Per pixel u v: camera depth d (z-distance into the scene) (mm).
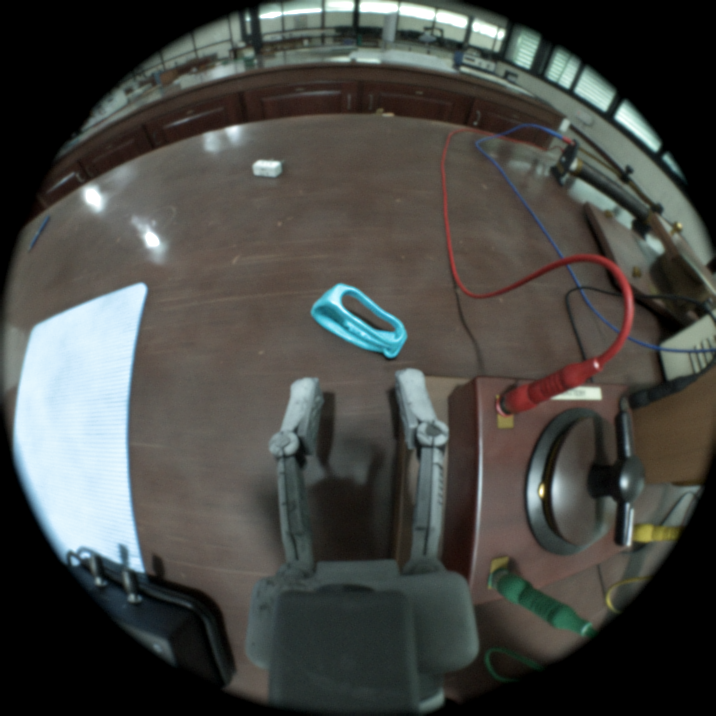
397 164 313
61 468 134
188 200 271
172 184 290
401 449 165
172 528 141
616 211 376
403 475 157
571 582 132
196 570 130
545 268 99
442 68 877
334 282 227
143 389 179
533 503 107
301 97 949
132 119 725
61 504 119
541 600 58
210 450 168
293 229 250
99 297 211
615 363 218
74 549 104
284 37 3751
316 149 322
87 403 164
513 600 71
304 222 254
